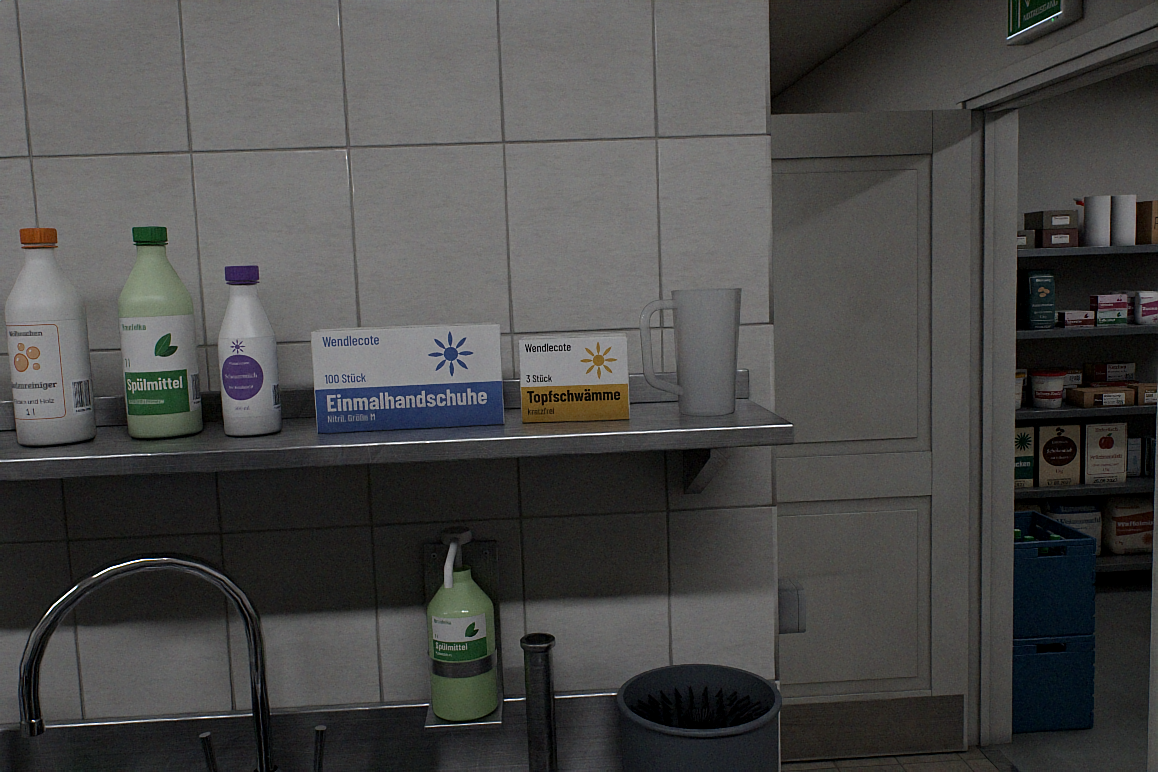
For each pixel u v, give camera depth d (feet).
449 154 4.327
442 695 4.225
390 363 3.859
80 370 3.845
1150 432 16.730
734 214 4.419
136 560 3.952
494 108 4.315
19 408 3.781
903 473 10.310
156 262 3.875
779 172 9.934
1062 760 10.448
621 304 4.436
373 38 4.257
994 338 10.361
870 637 10.491
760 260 4.448
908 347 10.178
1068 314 15.209
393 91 4.285
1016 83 9.124
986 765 10.407
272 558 4.475
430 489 4.479
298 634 4.519
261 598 4.492
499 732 4.522
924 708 10.594
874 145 9.931
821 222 9.994
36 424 3.769
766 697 4.140
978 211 10.209
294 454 3.610
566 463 4.500
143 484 4.409
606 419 3.929
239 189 4.295
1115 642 13.560
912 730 10.613
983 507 10.510
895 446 10.300
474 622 4.187
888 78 12.281
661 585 4.584
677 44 4.327
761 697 4.179
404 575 4.517
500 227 4.372
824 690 10.544
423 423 3.897
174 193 4.283
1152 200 15.066
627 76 4.331
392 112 4.294
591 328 4.440
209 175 4.282
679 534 4.564
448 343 3.874
